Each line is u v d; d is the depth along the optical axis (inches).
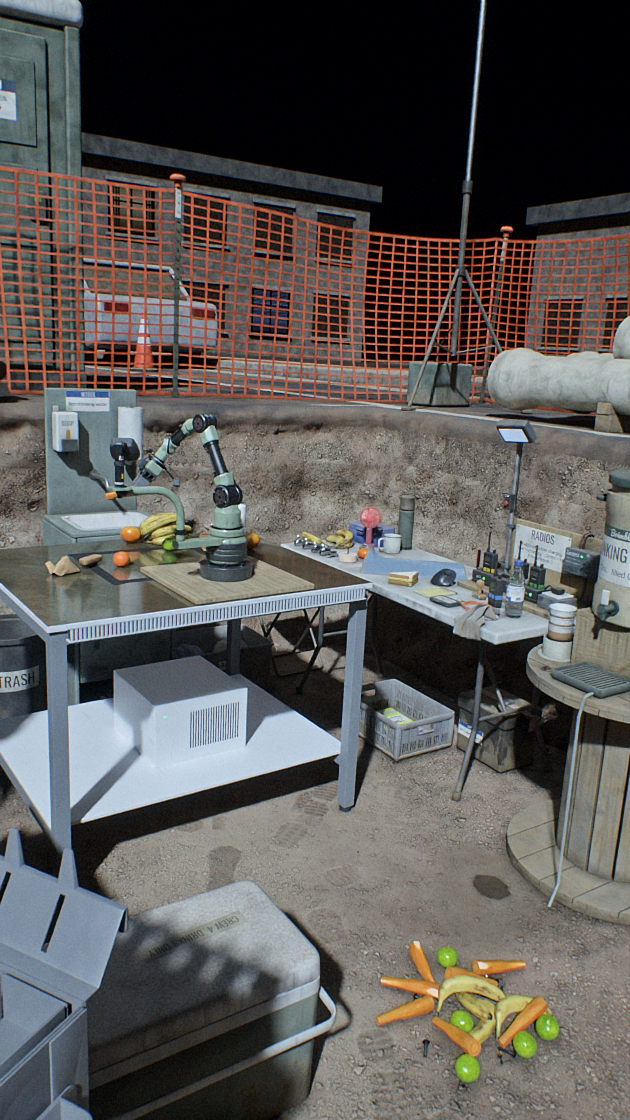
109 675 146.68
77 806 106.76
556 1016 88.88
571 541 134.68
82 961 35.08
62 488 151.49
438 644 182.52
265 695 143.94
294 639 195.63
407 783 135.79
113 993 68.66
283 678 176.57
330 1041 84.19
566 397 180.86
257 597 108.58
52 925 98.74
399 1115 76.38
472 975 90.55
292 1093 76.05
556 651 113.36
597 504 160.47
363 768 139.94
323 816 124.88
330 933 99.77
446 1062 82.40
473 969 93.47
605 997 91.87
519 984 93.18
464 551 189.10
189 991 69.29
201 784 113.66
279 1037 73.36
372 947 97.81
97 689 161.10
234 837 118.35
